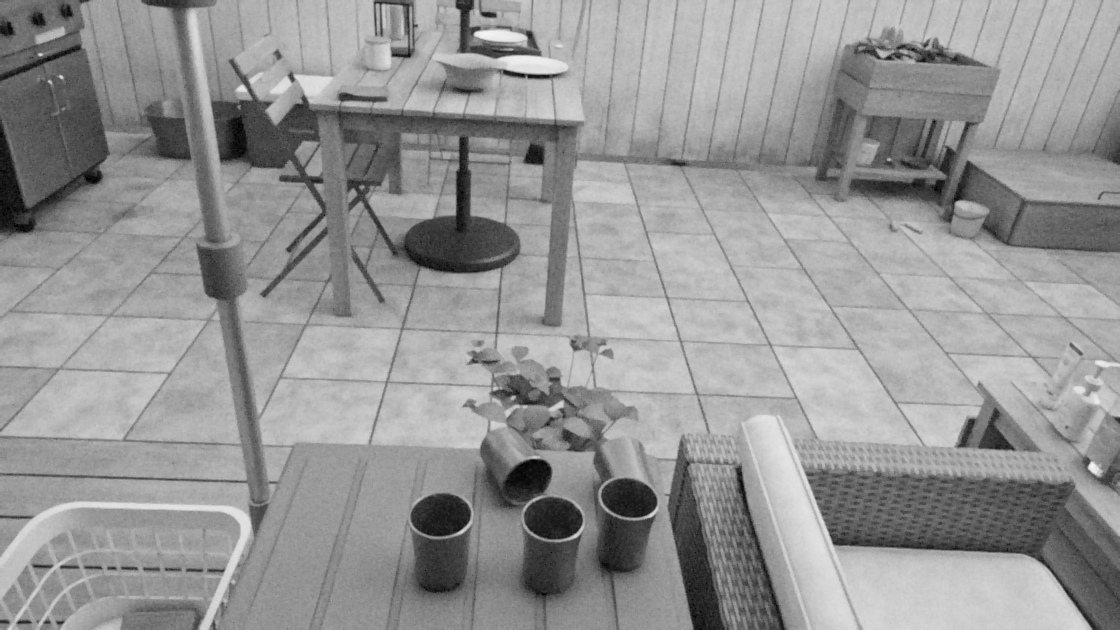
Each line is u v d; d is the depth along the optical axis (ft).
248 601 3.105
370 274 9.568
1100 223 11.757
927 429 7.598
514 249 10.157
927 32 13.084
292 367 7.719
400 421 7.103
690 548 4.109
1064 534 5.857
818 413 7.701
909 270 10.862
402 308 8.896
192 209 10.868
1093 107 13.835
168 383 7.343
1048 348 9.203
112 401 7.047
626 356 8.357
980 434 6.164
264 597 3.116
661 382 7.972
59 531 4.732
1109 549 4.895
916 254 11.377
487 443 3.767
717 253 10.885
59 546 5.572
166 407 7.030
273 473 6.386
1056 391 5.743
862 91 12.290
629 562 3.334
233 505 6.043
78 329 8.027
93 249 9.602
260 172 12.305
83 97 10.640
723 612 3.447
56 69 9.995
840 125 13.841
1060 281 10.915
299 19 12.639
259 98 7.686
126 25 12.594
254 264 9.573
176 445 6.595
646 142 13.875
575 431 4.430
